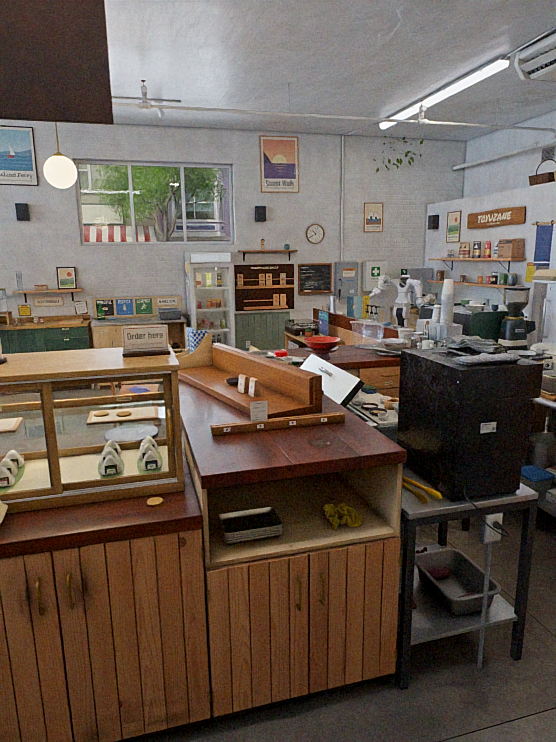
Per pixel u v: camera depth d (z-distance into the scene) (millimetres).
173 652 1804
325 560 1895
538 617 2536
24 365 1813
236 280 7767
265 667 1919
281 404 2357
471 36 4332
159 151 7156
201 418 2300
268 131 7490
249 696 1926
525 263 6383
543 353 3548
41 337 6775
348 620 1978
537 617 2536
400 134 7830
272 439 2030
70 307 7255
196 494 1908
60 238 7044
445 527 2756
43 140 6757
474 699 2075
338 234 8085
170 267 7508
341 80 5373
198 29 4121
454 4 3769
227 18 3939
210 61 4797
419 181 8267
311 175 7786
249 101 6052
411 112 6306
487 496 2082
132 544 1683
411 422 2299
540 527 3366
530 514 2116
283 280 7950
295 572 1871
